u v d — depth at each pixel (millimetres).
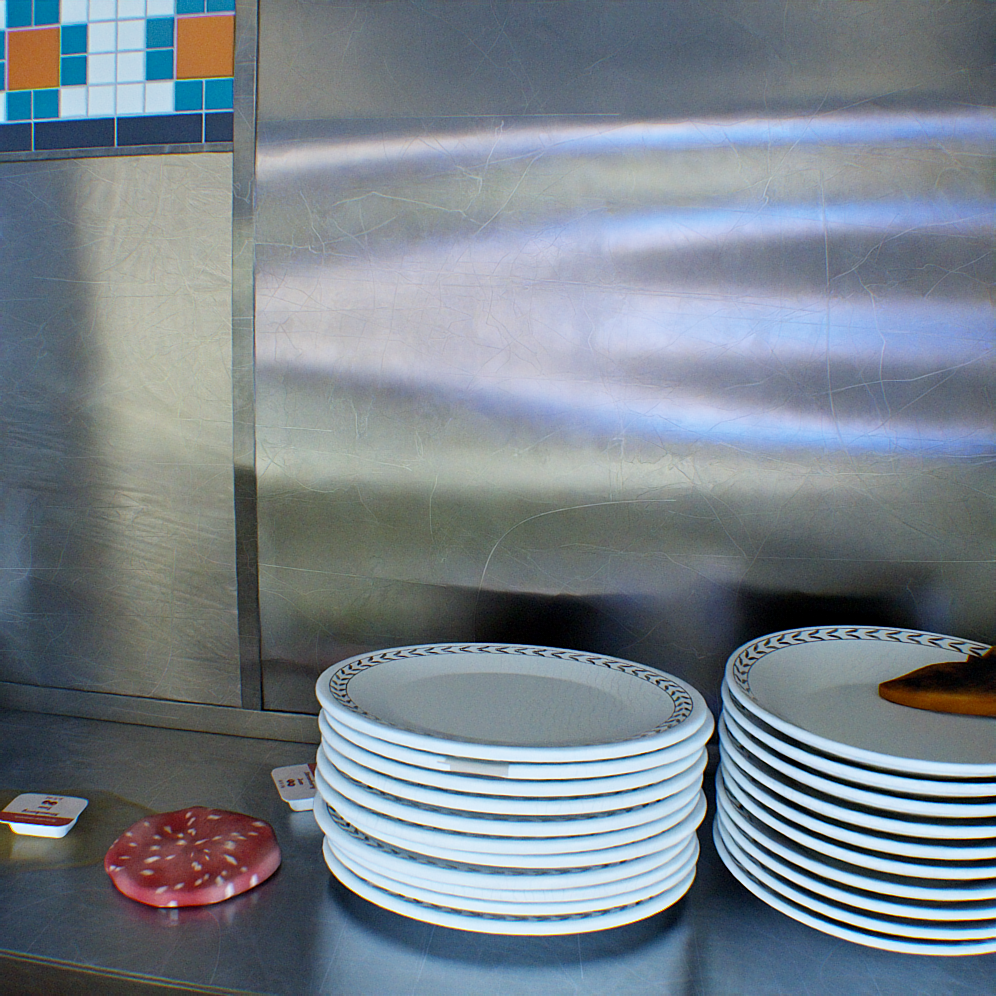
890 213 662
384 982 500
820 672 633
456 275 708
